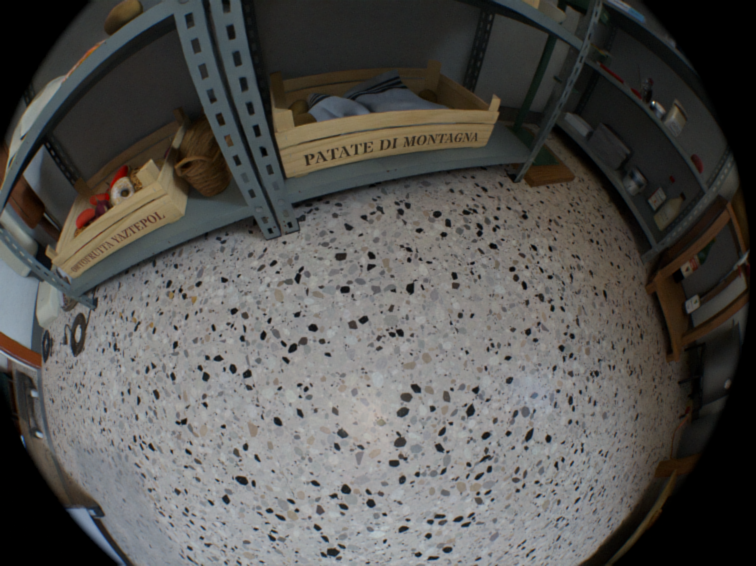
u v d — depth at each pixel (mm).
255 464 309
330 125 370
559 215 603
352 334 435
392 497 293
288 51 440
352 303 462
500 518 243
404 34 471
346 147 425
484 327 443
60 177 269
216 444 317
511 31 450
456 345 428
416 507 280
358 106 485
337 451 335
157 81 324
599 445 280
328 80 515
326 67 523
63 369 277
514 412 360
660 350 366
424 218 562
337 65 527
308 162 425
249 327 432
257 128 551
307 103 522
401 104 488
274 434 342
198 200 427
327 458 328
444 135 464
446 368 408
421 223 555
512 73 634
